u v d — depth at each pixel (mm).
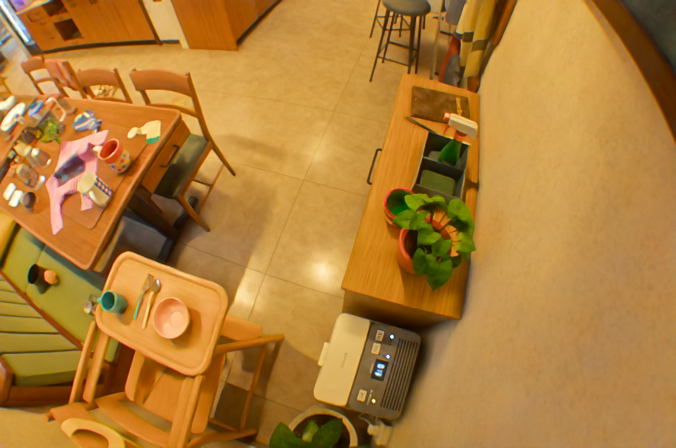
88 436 461
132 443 574
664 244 171
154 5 2013
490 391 407
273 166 1781
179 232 1557
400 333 816
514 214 536
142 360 824
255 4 2281
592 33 311
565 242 343
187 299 725
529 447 254
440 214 780
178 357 657
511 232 531
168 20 2167
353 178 1744
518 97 619
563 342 284
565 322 294
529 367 333
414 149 873
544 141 462
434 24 2577
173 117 1012
